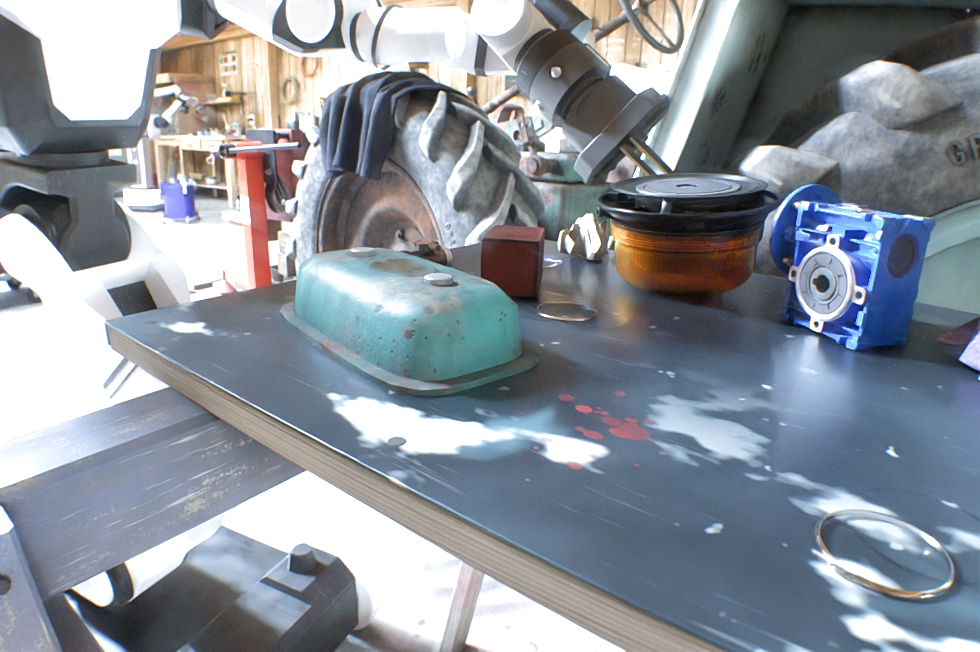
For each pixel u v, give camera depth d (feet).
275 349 1.233
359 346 1.172
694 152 3.056
